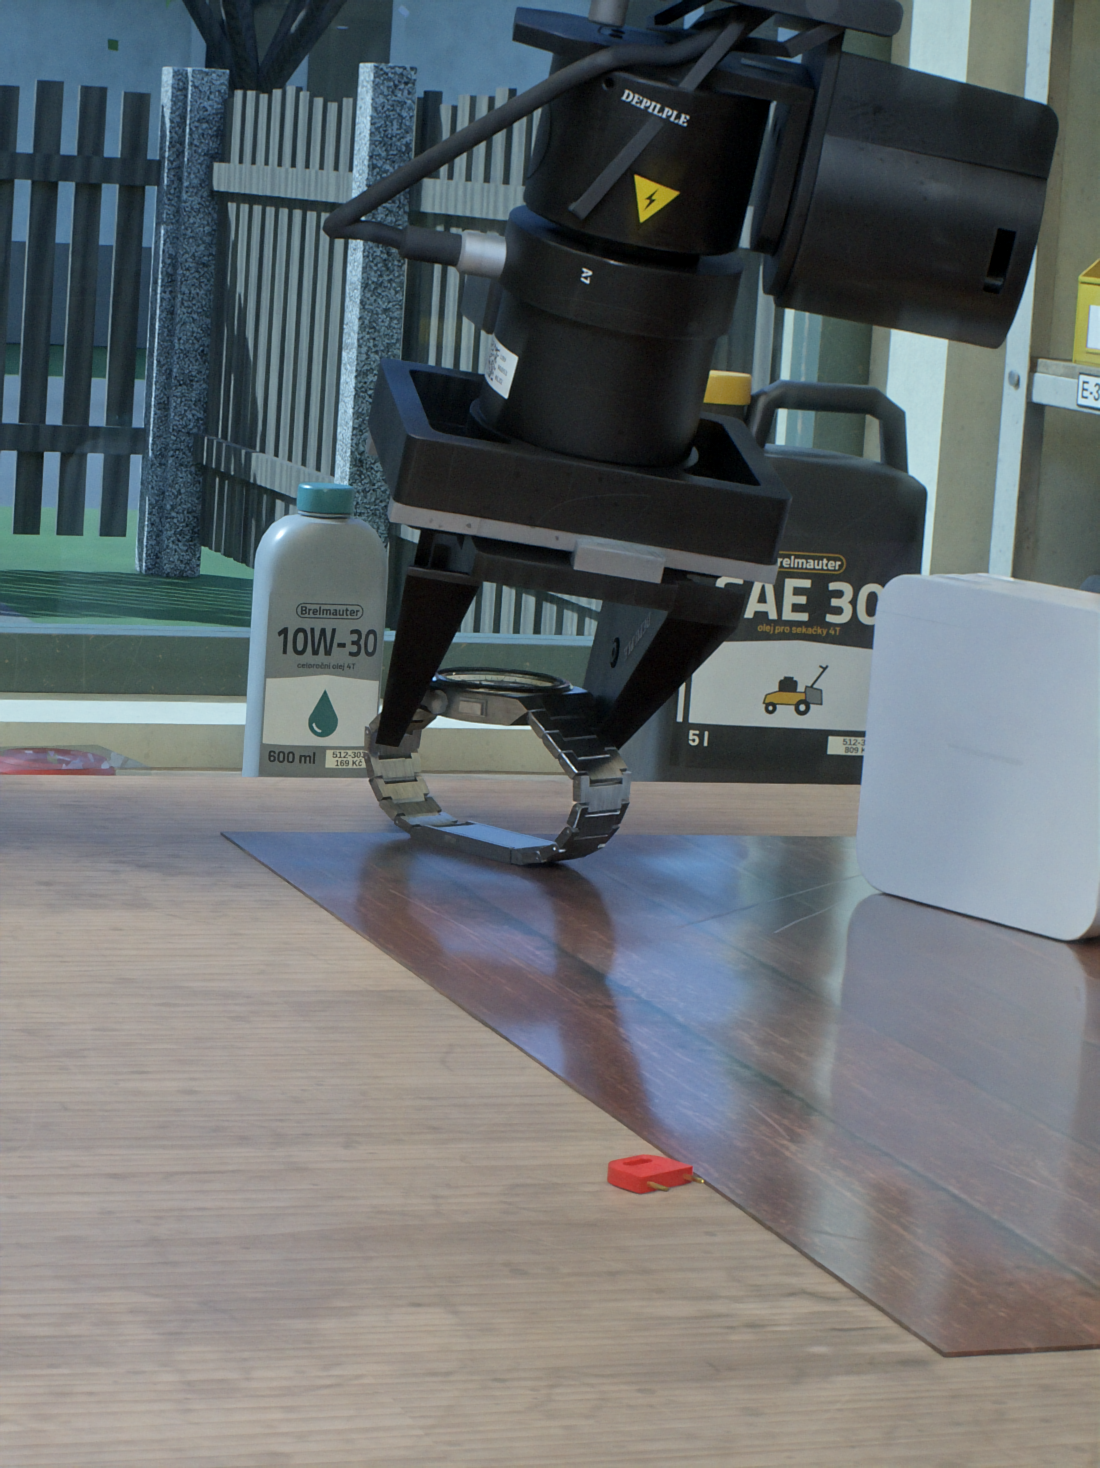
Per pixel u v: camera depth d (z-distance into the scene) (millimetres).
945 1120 754
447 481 917
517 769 2709
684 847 1042
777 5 869
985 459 2752
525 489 918
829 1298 633
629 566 924
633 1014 834
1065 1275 649
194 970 857
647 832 1067
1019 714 947
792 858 1035
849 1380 590
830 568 2514
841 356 2844
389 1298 621
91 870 966
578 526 923
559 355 913
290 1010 823
